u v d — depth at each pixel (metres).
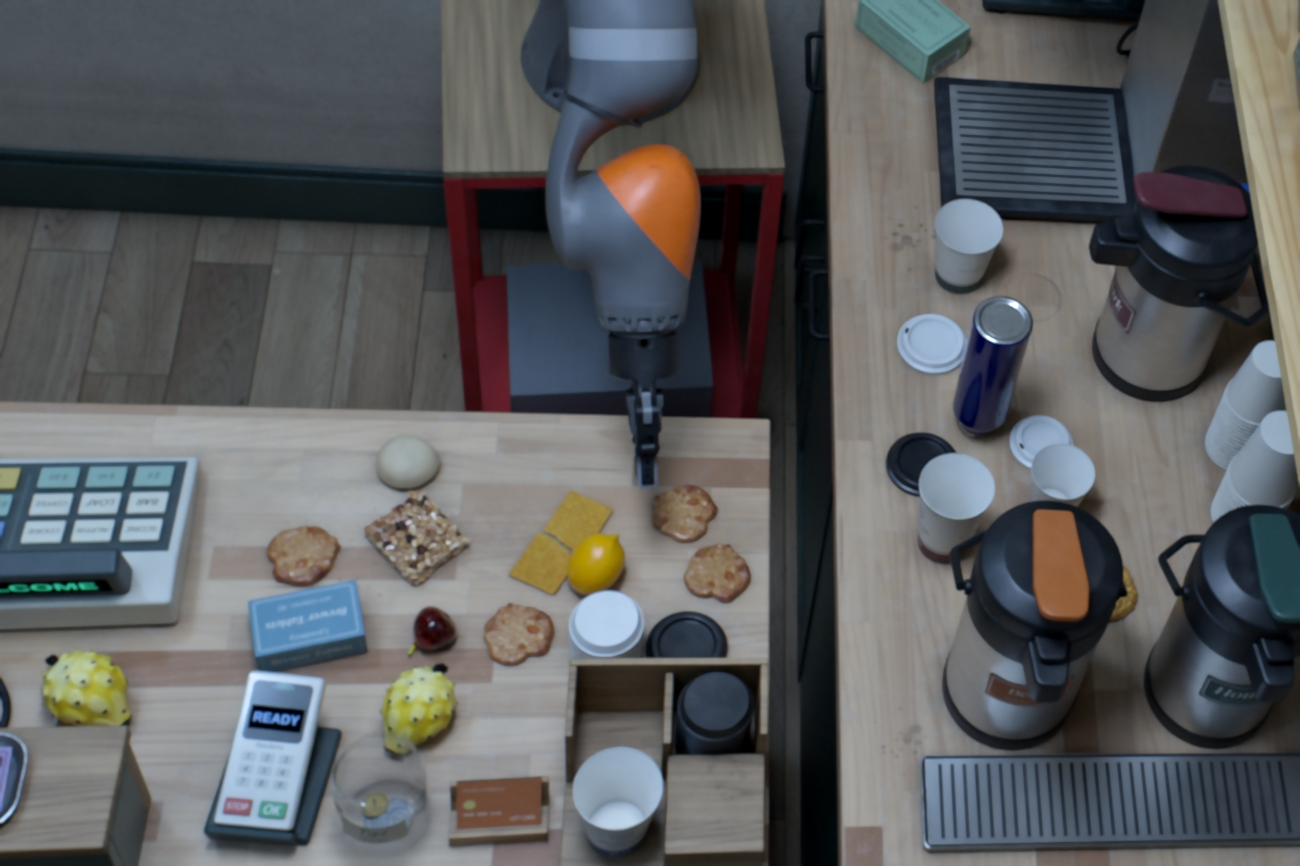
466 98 2.867
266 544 2.411
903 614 2.516
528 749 2.330
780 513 3.611
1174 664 2.411
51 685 2.209
